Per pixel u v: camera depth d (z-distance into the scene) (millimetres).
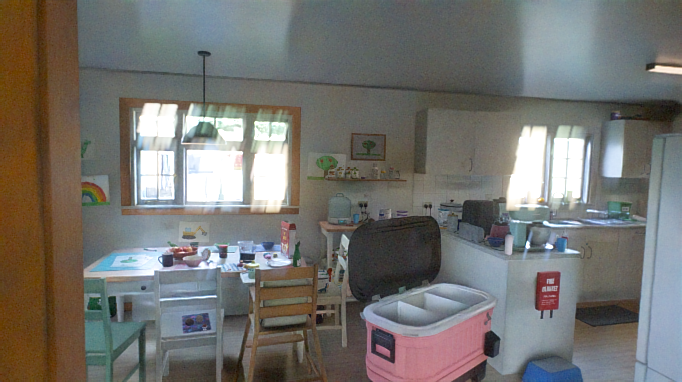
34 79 623
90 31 2709
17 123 621
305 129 4343
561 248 3095
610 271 4647
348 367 3074
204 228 4188
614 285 4676
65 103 701
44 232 655
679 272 1794
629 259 4695
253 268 2667
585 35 2549
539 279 2989
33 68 621
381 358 2316
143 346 2704
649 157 4980
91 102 3868
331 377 2927
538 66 3379
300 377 2917
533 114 4948
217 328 2570
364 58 3251
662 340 1866
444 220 4322
